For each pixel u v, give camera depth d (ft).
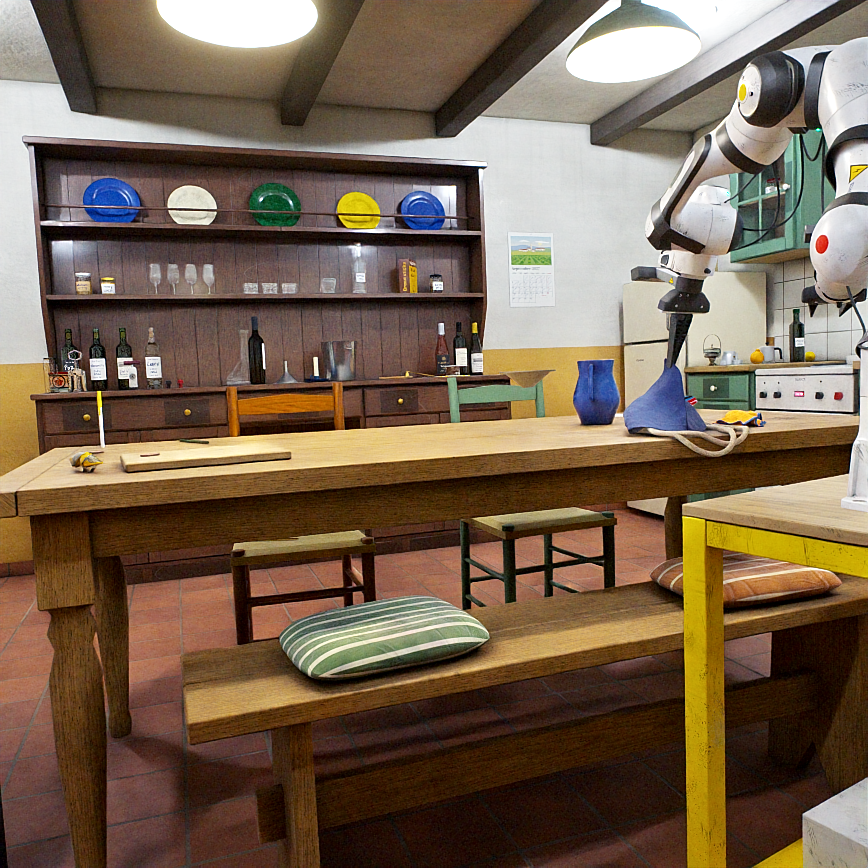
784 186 12.211
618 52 6.868
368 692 3.691
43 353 12.272
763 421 6.024
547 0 9.873
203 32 5.817
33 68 11.474
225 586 11.182
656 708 4.819
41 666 8.240
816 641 5.266
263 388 11.854
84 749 4.212
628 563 11.553
